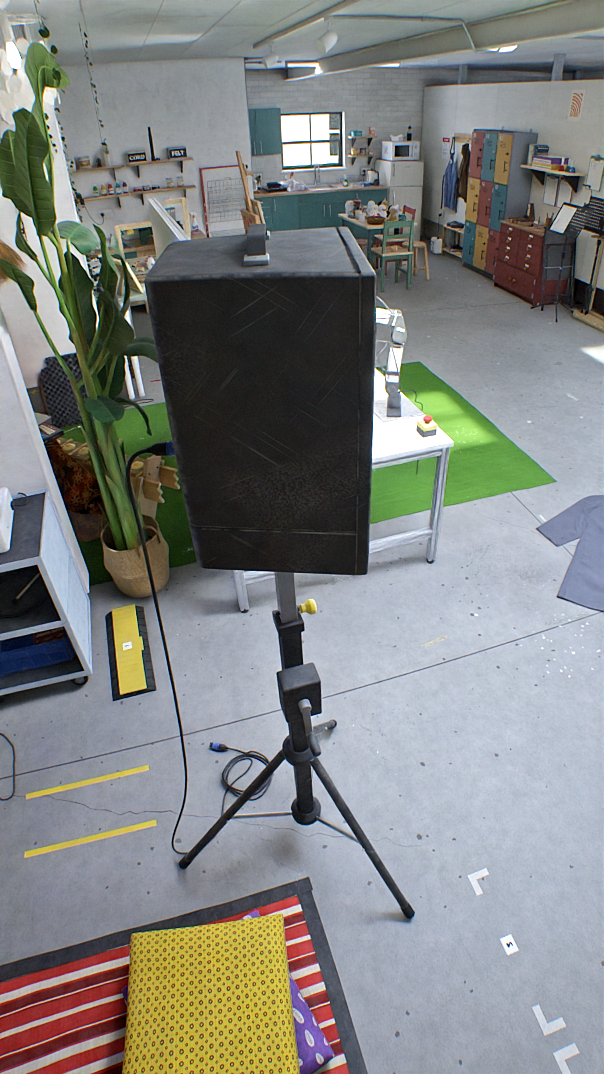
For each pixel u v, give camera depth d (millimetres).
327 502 885
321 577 2940
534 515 3289
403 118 8139
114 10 2736
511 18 3224
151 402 4559
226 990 1395
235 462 854
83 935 1663
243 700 2376
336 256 736
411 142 7929
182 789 2066
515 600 2772
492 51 3529
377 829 1935
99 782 2084
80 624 2373
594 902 1696
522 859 1823
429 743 2194
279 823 1962
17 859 1846
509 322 5865
